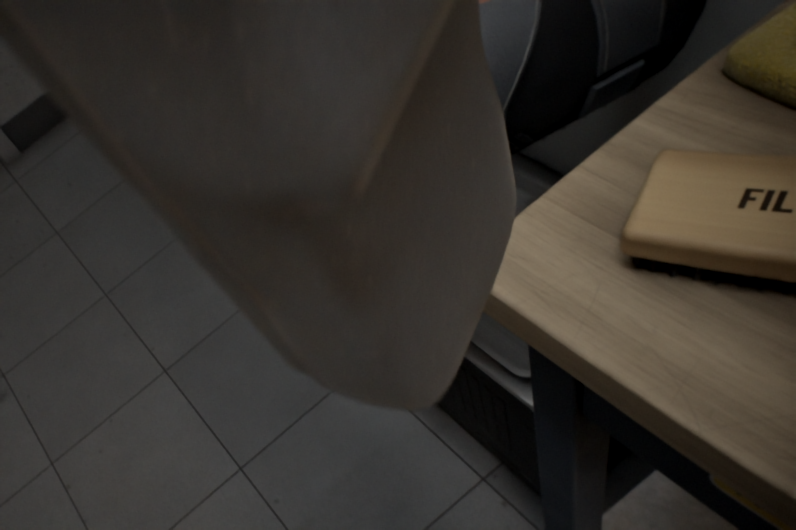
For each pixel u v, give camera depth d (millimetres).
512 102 537
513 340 889
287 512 1263
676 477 466
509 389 864
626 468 1113
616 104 825
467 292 58
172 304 1620
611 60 564
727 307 364
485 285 62
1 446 1577
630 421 462
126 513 1378
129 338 1612
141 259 1734
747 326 356
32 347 1706
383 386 54
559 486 666
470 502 1164
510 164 60
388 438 1269
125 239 1792
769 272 344
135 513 1371
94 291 1733
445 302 54
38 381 1641
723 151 410
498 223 60
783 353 345
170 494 1365
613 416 476
